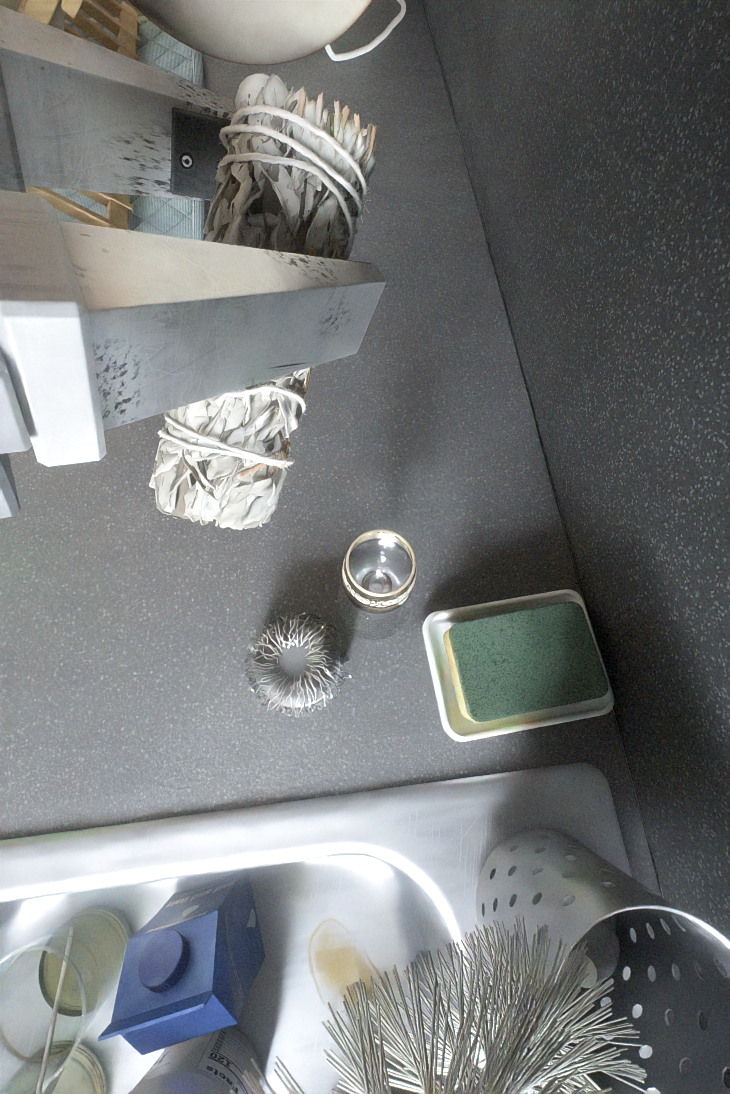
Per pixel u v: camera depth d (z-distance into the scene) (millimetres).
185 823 316
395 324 449
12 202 75
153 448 406
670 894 300
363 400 423
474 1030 121
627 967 295
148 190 138
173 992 309
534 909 231
